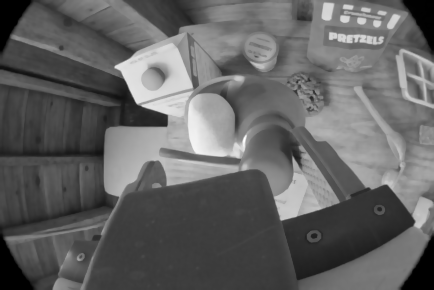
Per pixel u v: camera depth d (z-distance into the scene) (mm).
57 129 1075
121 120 1510
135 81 287
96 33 722
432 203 280
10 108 692
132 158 1031
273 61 390
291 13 597
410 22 321
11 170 716
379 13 191
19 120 770
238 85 210
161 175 138
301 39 416
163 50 249
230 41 465
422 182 309
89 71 1092
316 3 220
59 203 1079
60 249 1014
